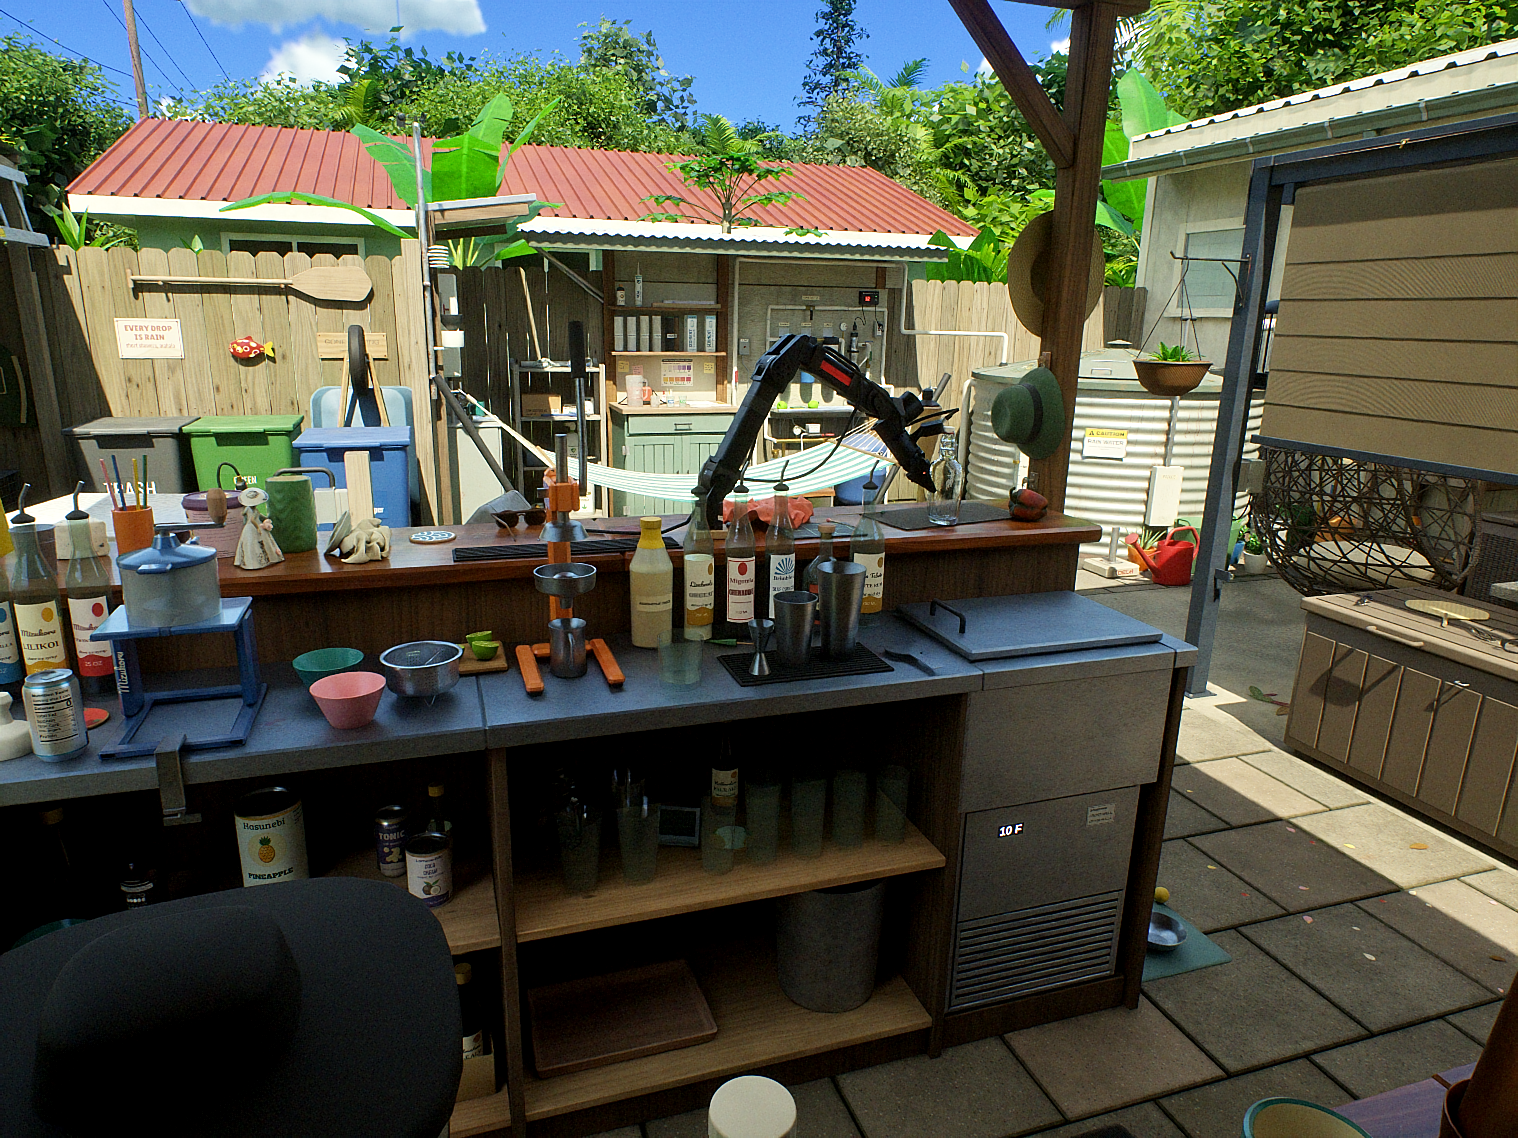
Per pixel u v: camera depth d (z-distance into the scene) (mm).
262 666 1734
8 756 1363
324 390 5349
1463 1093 563
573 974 2104
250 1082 234
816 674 1728
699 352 6890
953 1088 1940
